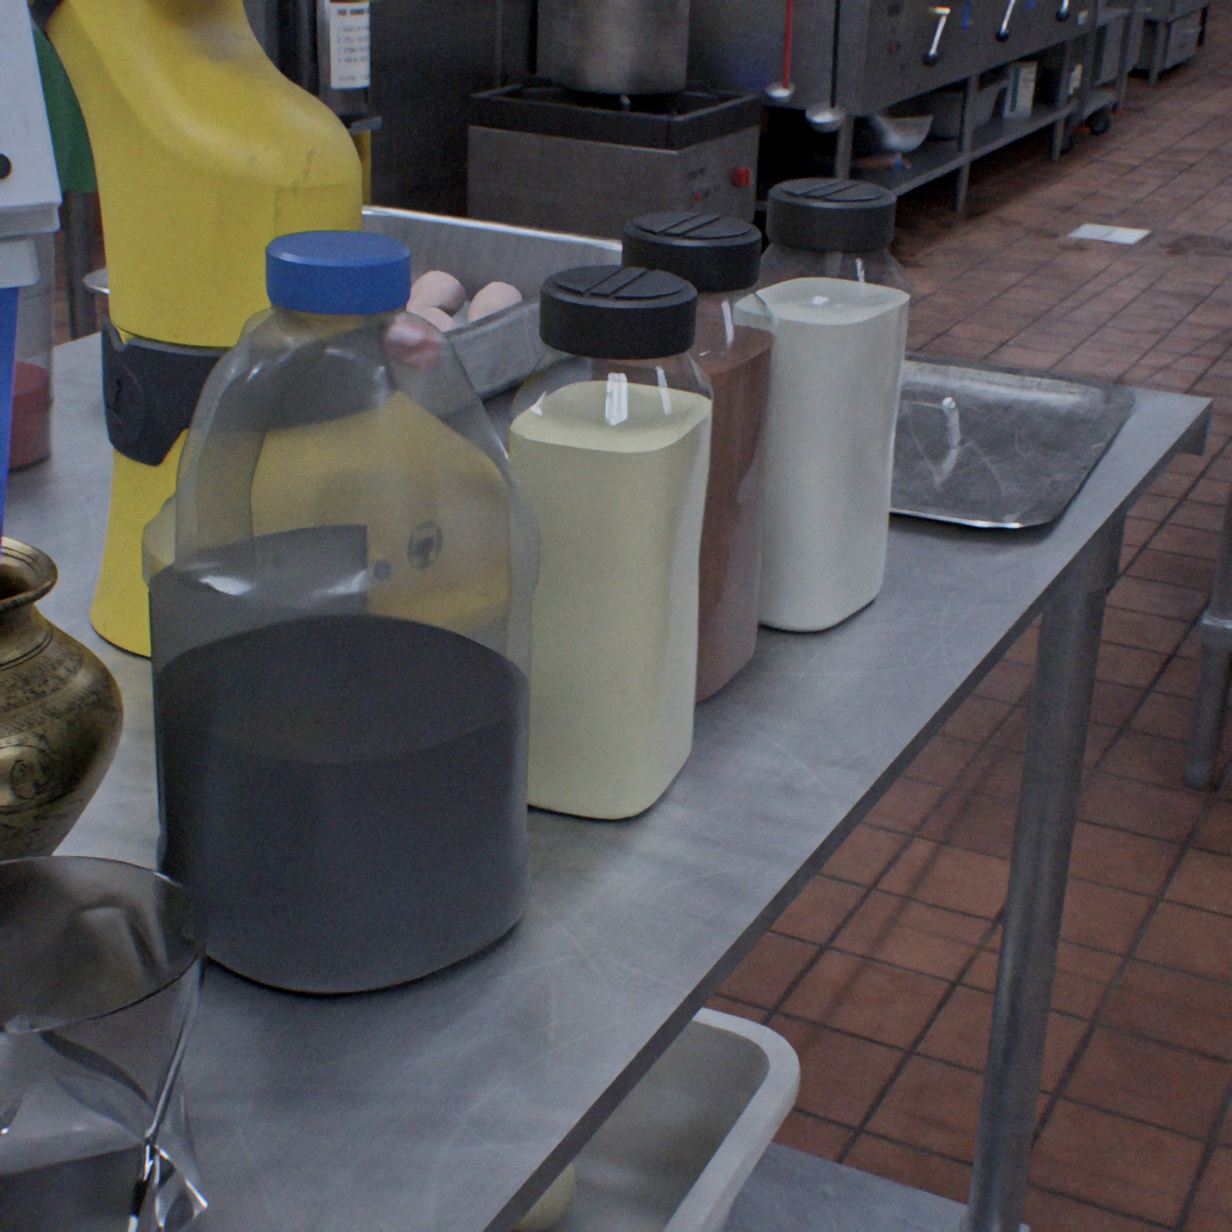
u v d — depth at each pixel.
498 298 1.472
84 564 1.044
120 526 0.946
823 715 0.914
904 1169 2.097
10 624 0.706
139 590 0.940
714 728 0.897
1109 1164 2.121
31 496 1.133
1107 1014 2.375
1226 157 7.744
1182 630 3.453
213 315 0.889
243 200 0.872
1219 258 6.129
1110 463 1.266
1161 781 2.930
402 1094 0.645
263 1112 0.634
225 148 0.866
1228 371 4.971
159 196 0.874
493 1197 0.601
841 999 2.379
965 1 5.953
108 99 0.868
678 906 0.757
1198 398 1.406
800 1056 2.271
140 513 0.932
